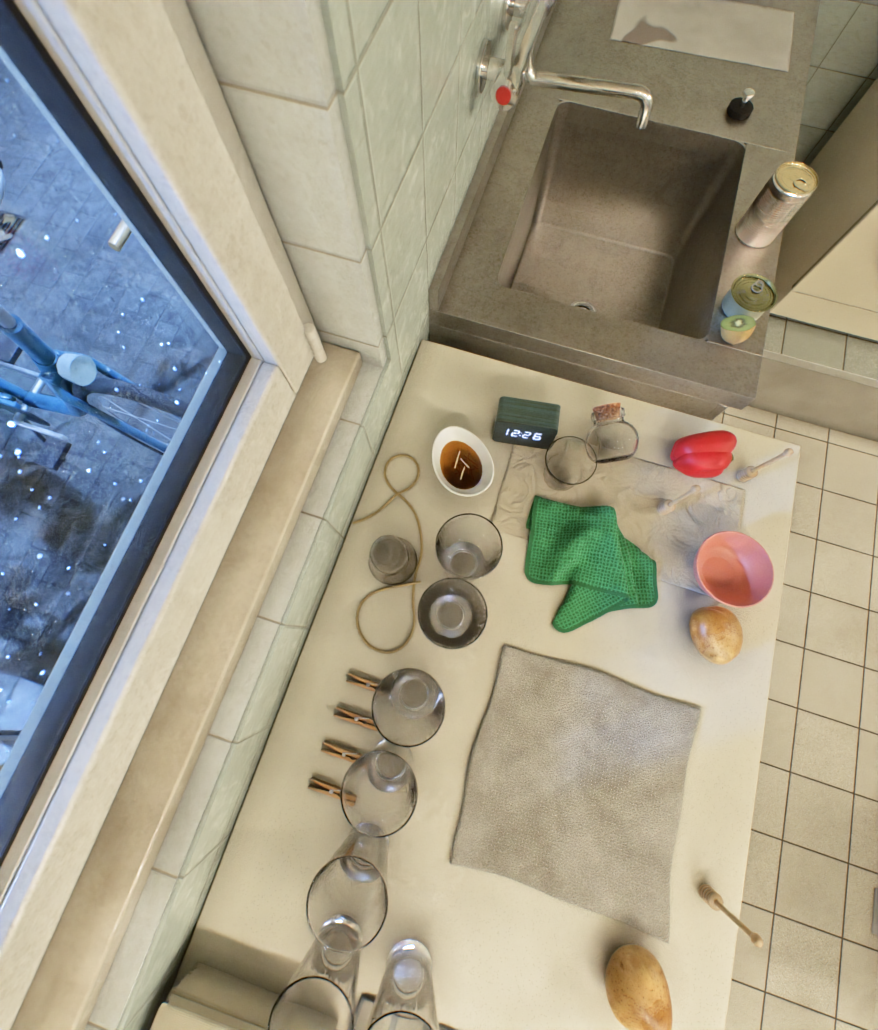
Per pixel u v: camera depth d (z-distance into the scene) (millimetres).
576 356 833
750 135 948
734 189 929
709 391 810
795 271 1436
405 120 487
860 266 1293
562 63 1001
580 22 1035
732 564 725
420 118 525
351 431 666
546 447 777
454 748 667
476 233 882
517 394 816
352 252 489
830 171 1414
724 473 777
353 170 420
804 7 1049
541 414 724
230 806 609
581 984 595
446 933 609
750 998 1304
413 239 632
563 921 613
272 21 311
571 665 692
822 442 1746
